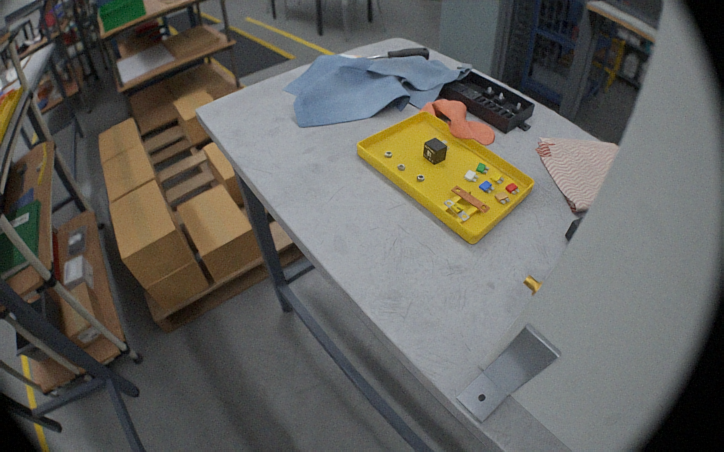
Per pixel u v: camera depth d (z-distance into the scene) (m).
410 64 0.756
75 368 0.923
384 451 0.903
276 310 1.300
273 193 0.521
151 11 1.628
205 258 1.156
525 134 0.603
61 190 1.875
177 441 0.907
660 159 0.109
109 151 1.343
